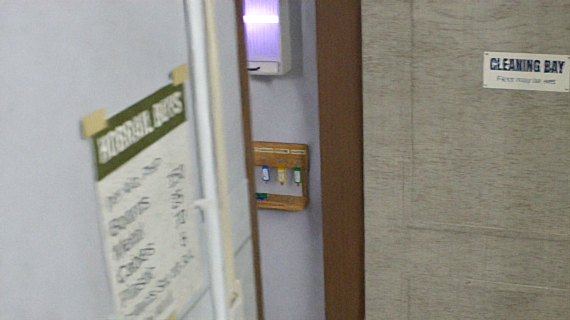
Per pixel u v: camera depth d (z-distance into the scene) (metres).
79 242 0.793
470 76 1.903
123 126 0.854
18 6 0.669
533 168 1.927
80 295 0.799
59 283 0.761
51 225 0.742
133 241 0.893
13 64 0.669
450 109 1.949
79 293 0.797
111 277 0.848
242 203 1.238
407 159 2.029
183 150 1.008
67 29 0.746
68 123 0.760
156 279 0.955
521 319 2.079
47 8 0.711
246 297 1.283
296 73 2.288
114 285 0.856
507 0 1.810
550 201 1.940
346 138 2.116
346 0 1.985
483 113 1.923
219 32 1.111
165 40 0.950
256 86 2.342
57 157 0.745
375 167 2.073
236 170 1.212
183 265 1.030
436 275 2.121
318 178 2.384
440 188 2.030
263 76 2.324
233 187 1.204
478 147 1.958
